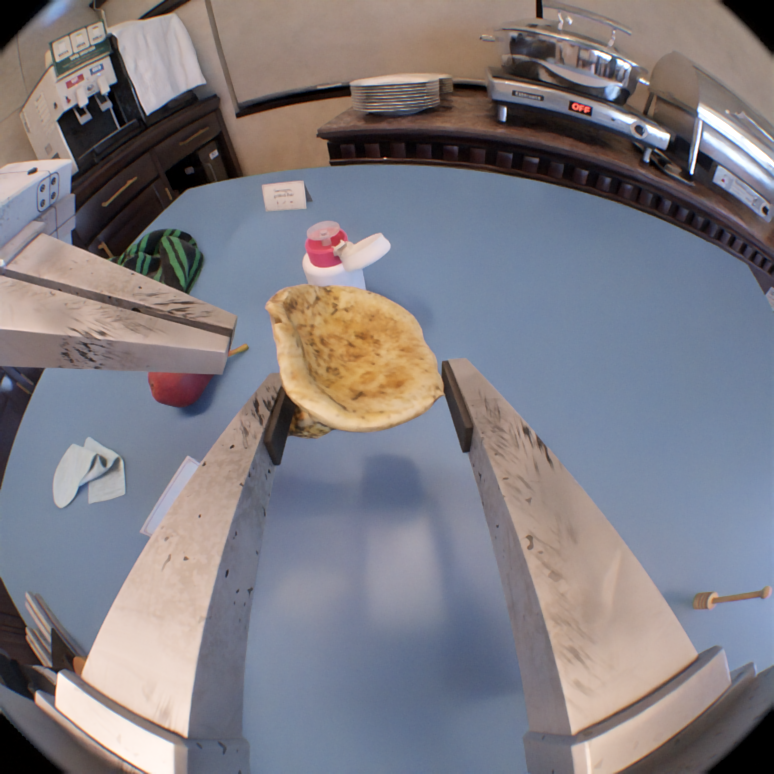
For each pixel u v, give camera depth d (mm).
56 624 164
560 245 424
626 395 292
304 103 1022
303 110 1055
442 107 654
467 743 139
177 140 895
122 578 228
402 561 240
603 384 302
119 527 260
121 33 293
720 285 372
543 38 341
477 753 129
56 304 58
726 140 303
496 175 556
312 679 186
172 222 610
